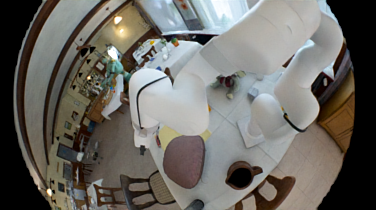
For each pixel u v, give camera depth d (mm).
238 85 591
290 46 55
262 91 537
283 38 54
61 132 3011
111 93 2097
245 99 580
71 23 687
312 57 76
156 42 2470
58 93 1902
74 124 3654
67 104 3015
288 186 164
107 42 3633
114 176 1717
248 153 418
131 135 2141
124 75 2487
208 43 143
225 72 176
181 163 450
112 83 2399
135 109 153
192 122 137
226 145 506
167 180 543
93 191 809
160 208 935
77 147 3869
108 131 2973
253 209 473
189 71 204
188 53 1308
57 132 2753
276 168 631
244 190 315
